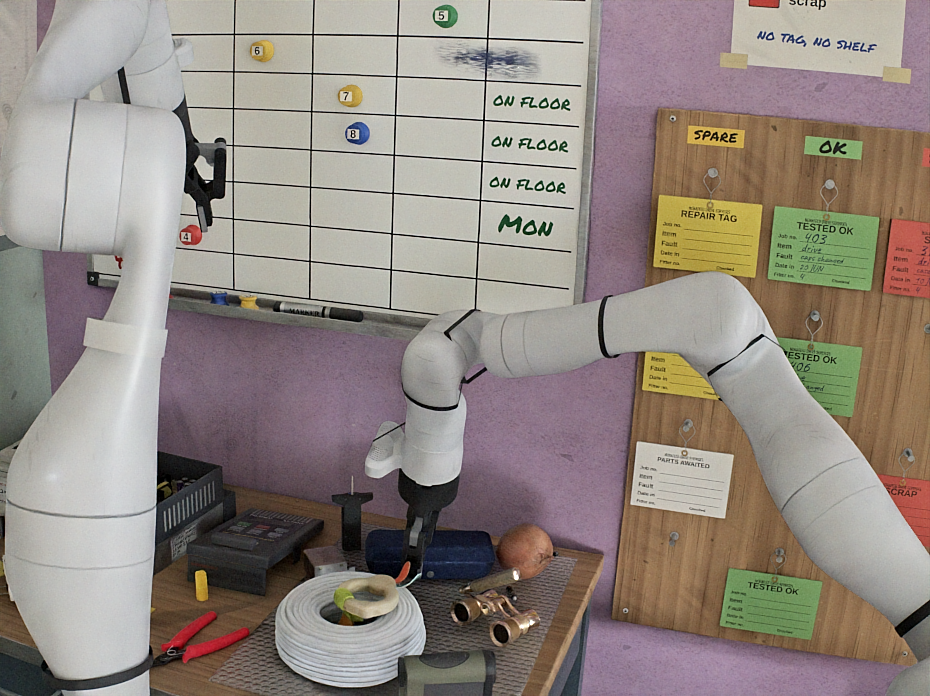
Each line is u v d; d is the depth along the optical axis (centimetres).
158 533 128.4
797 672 136.5
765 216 122.1
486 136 131.9
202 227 102.2
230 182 145.9
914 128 115.5
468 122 132.3
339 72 136.4
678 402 131.3
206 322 154.5
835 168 118.0
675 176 124.7
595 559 139.1
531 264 134.1
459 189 134.9
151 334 56.9
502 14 127.4
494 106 130.6
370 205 139.6
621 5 123.7
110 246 57.2
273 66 139.4
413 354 110.1
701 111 121.8
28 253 159.0
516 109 129.8
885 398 122.2
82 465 54.7
